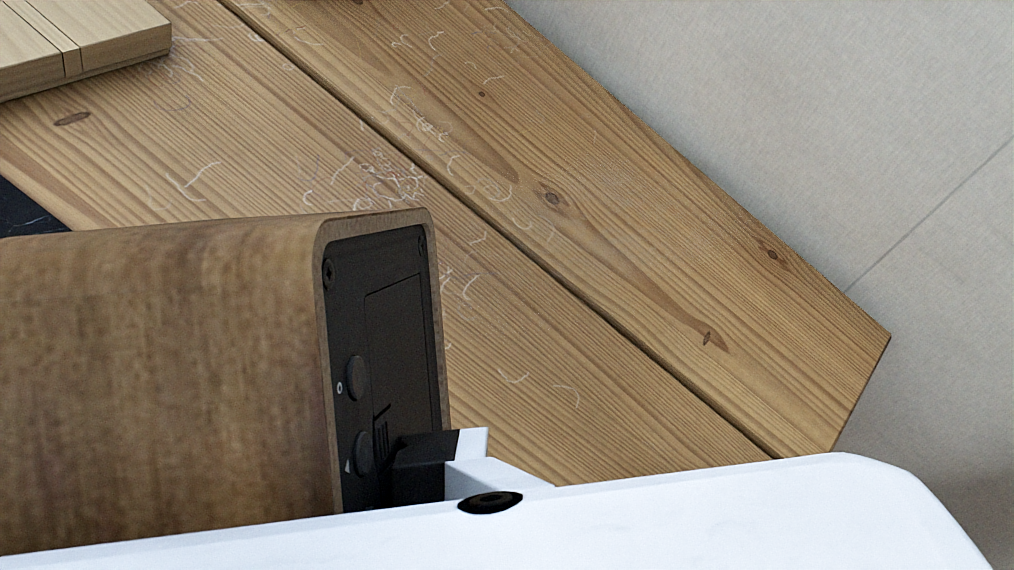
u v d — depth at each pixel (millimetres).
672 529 103
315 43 453
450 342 400
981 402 625
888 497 116
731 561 97
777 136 560
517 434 393
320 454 109
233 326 106
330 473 110
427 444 141
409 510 103
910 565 99
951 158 516
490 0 550
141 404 103
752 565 97
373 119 447
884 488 119
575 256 471
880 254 582
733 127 570
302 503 109
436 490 135
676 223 531
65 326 100
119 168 359
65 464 101
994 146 500
